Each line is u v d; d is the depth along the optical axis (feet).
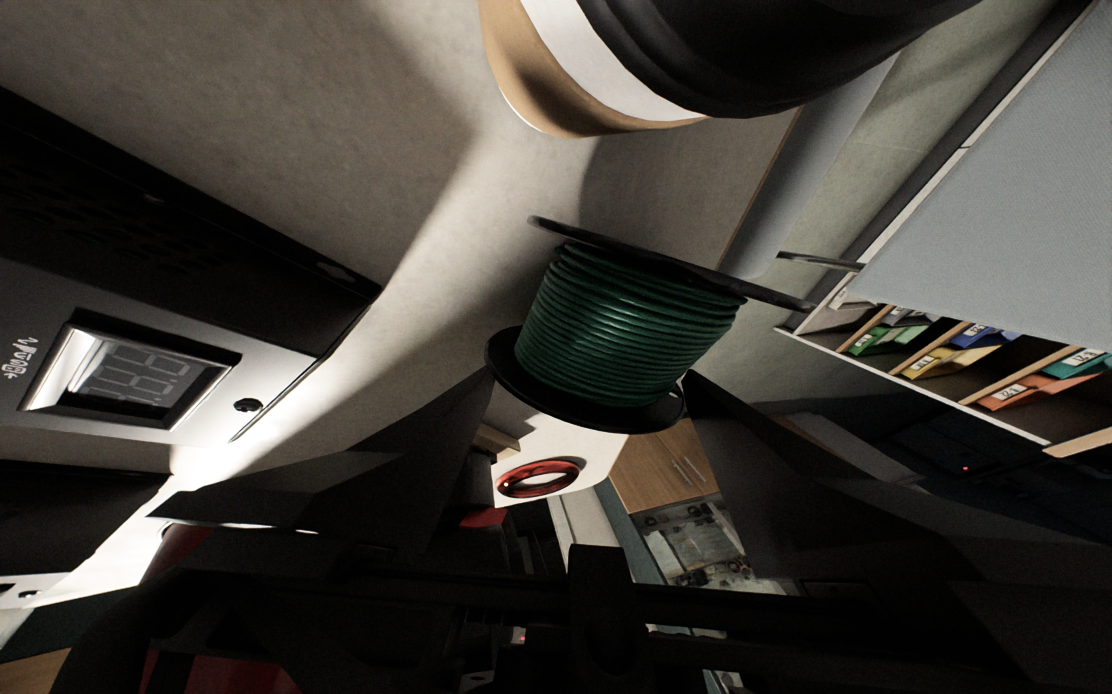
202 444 0.324
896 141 2.684
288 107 0.269
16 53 0.217
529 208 0.386
